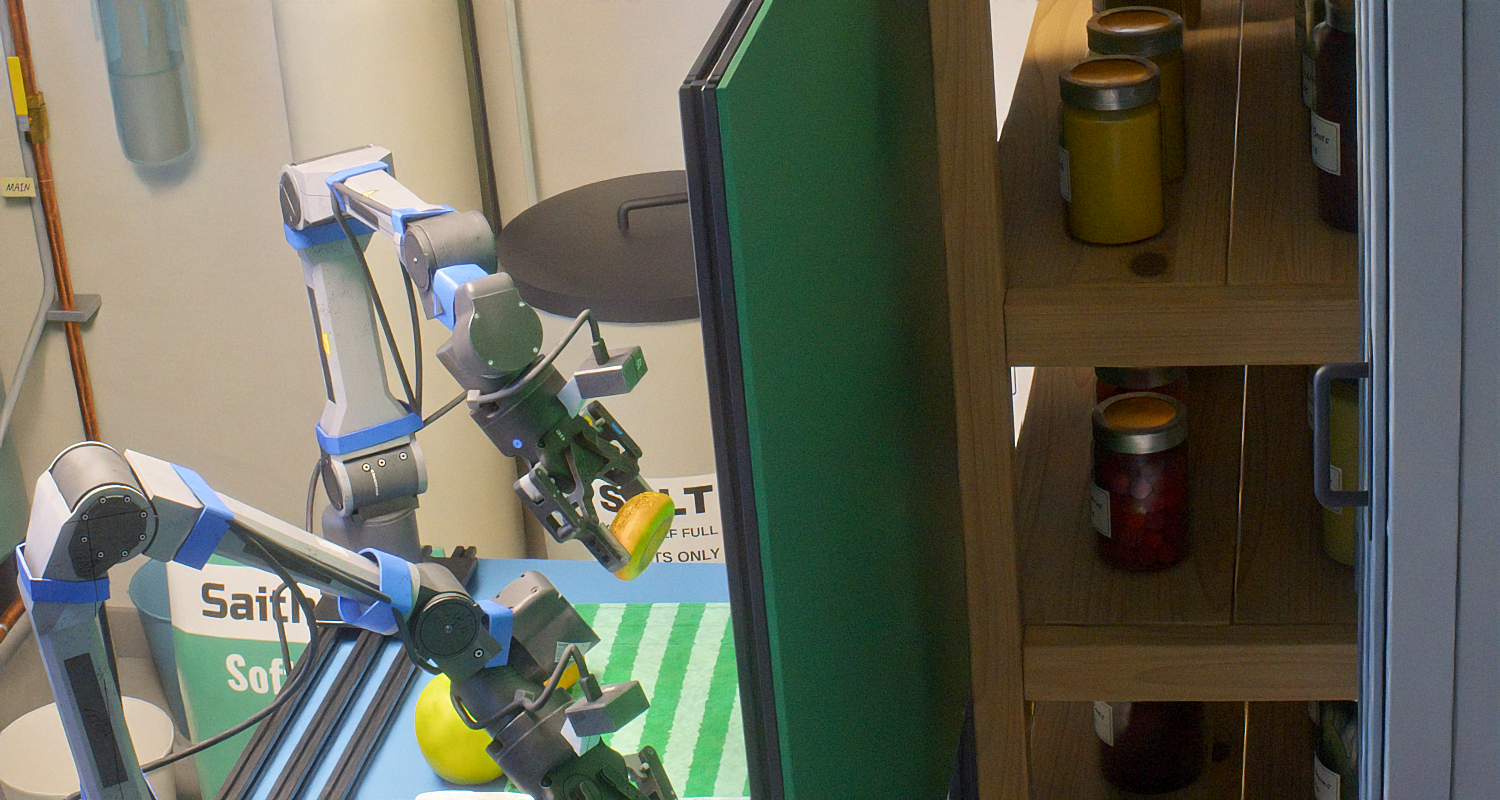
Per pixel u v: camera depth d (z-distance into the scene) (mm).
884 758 1924
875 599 1900
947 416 2287
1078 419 2427
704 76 1493
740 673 1571
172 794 3585
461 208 3643
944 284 2284
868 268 1901
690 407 3428
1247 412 2413
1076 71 2073
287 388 4004
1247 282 1996
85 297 3995
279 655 3348
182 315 3993
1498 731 1324
